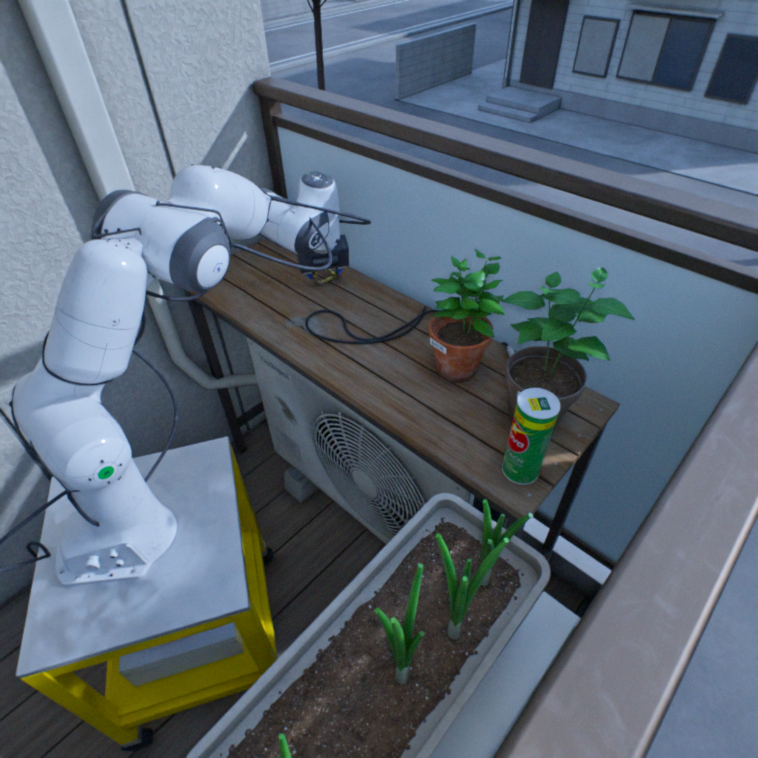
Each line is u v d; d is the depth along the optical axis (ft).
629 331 3.342
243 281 4.661
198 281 2.551
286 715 1.810
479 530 2.294
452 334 3.598
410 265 4.433
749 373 1.784
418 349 3.955
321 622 1.963
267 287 4.586
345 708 1.821
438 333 3.607
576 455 3.237
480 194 3.536
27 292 3.929
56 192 3.762
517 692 2.177
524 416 2.714
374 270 4.803
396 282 4.677
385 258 4.609
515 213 3.465
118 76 3.711
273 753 1.733
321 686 1.872
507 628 1.936
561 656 1.160
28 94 3.381
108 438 2.486
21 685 4.544
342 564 5.291
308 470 5.509
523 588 2.113
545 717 1.070
